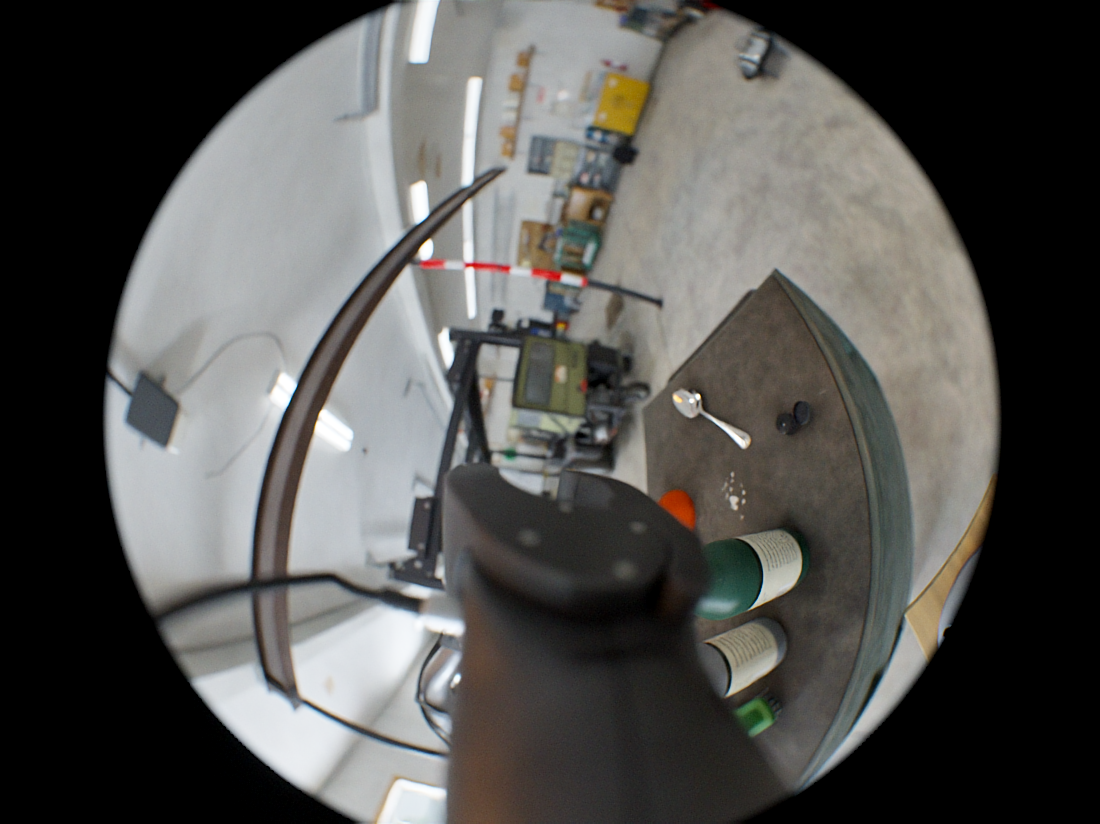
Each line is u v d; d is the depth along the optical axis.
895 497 0.150
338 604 1.717
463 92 1.441
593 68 1.365
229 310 0.545
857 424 0.133
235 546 0.620
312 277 1.224
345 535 2.135
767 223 0.776
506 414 9.428
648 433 0.618
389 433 3.286
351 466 2.336
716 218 1.199
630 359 2.707
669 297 1.942
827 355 0.173
